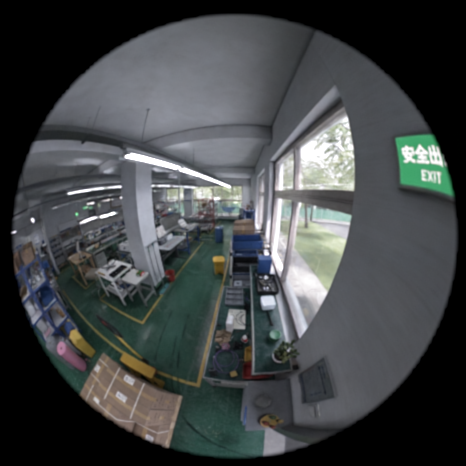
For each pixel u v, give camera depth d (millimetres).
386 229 195
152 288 2379
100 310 1514
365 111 124
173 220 4833
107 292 1975
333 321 374
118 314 1656
